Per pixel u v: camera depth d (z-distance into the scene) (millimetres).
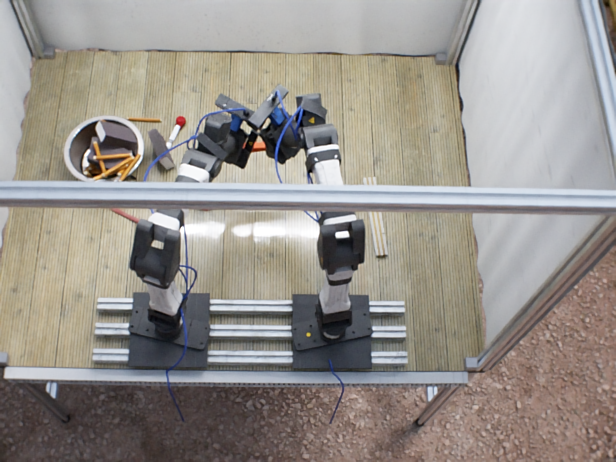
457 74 3358
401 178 2251
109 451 2657
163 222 1628
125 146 2134
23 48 2294
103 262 2110
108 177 2214
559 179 1551
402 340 2049
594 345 2880
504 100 1941
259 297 2087
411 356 2036
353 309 2045
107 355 1980
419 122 2331
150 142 2268
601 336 2895
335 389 2779
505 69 1917
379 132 2311
